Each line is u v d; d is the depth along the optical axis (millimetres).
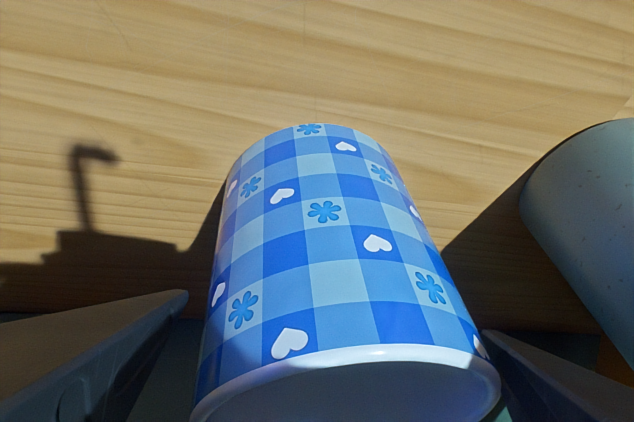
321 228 91
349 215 95
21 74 114
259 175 119
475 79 130
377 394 131
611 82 137
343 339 68
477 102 137
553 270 221
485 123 144
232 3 106
